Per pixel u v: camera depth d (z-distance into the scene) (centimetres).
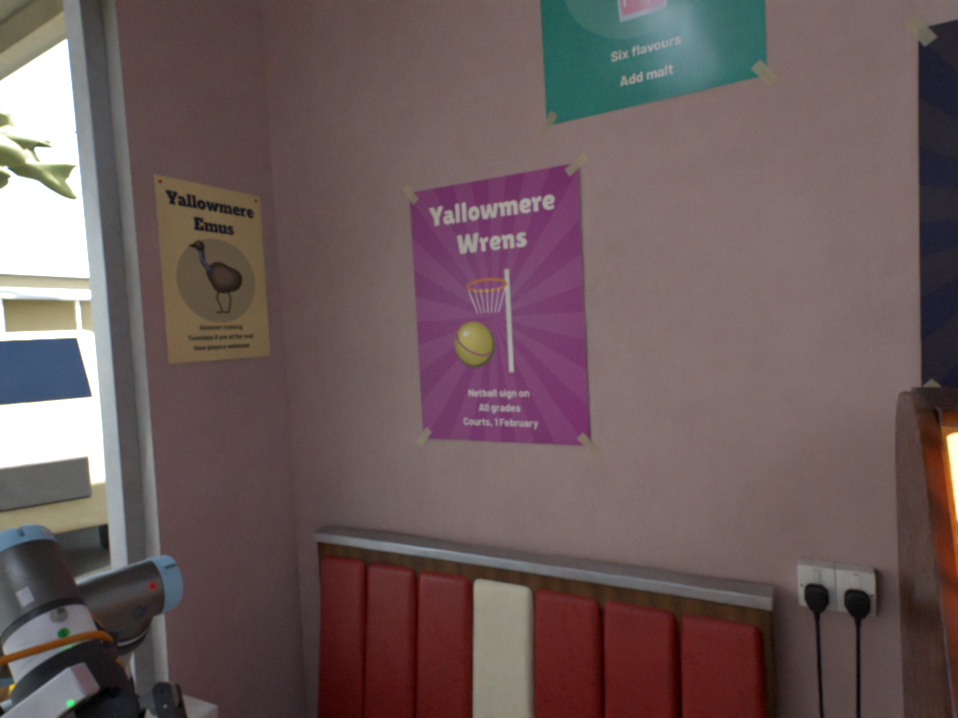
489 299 141.5
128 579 68.7
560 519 137.3
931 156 102.5
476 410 144.9
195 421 147.7
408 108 148.6
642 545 129.2
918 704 88.3
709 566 123.2
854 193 108.0
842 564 111.8
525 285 137.1
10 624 54.2
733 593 114.5
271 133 169.3
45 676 51.4
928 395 91.6
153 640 142.3
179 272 144.7
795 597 116.5
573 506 135.7
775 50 112.1
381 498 160.1
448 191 144.6
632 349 127.4
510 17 135.1
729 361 119.0
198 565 147.7
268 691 165.4
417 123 147.7
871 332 108.1
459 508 149.3
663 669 119.9
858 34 106.3
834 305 110.4
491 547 143.6
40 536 59.5
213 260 152.8
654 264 124.3
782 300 114.1
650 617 121.6
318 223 163.8
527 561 134.0
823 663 115.1
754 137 114.5
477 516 147.2
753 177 115.0
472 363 144.6
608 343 129.7
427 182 147.5
